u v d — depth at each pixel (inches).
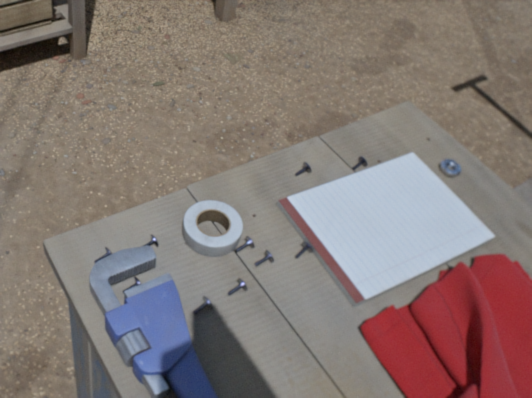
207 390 19.39
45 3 77.93
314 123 74.48
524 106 77.68
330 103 77.44
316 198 26.56
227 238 24.38
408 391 19.72
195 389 19.41
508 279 22.67
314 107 76.79
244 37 88.39
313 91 79.26
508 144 71.88
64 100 77.26
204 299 22.83
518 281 22.56
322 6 95.85
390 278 23.34
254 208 26.57
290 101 77.63
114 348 21.52
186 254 24.69
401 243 24.64
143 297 21.82
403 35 90.10
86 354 27.15
